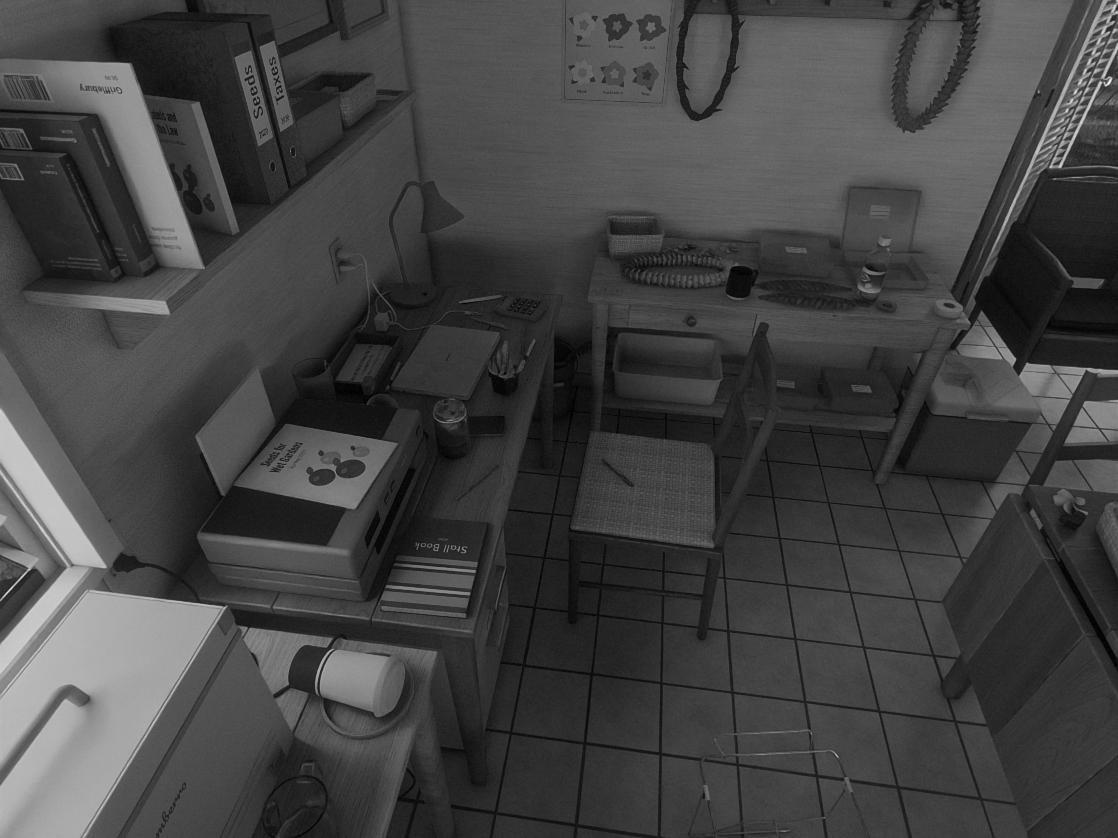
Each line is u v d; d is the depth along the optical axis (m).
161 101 0.975
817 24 2.076
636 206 2.516
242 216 1.144
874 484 2.576
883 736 1.823
